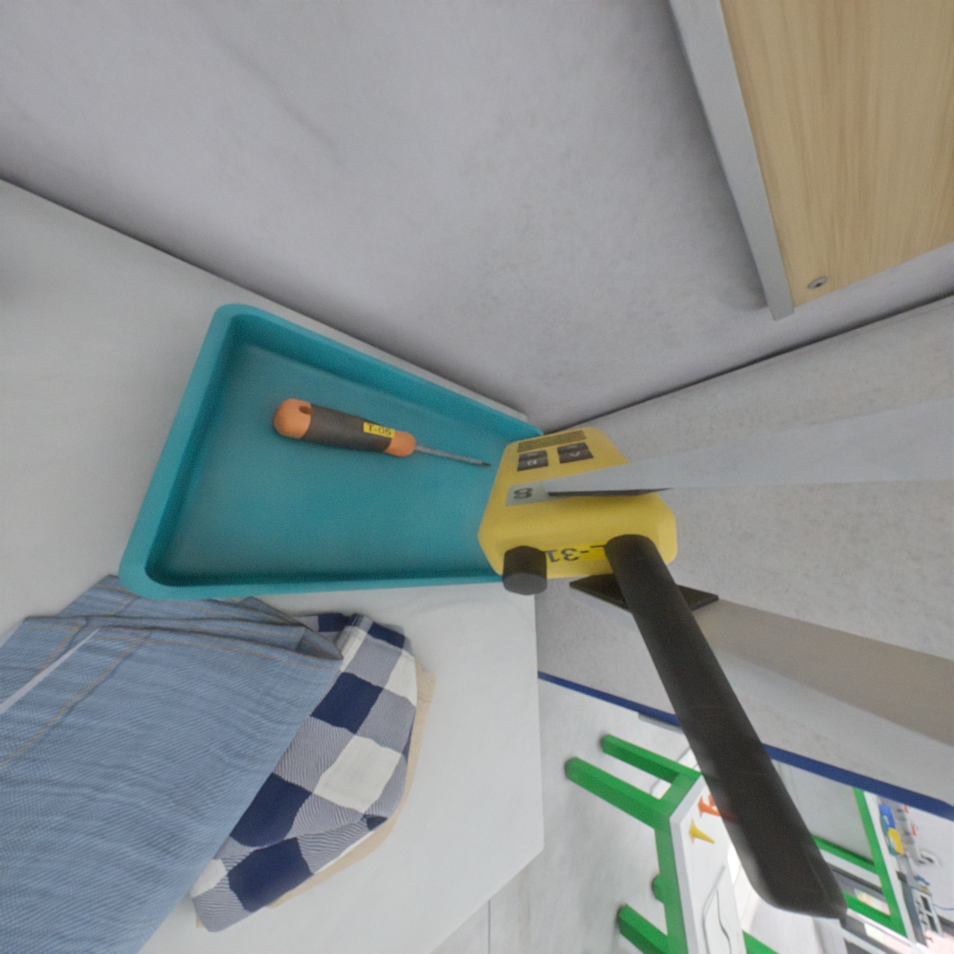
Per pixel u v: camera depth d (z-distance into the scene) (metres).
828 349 0.284
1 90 0.143
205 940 0.153
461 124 0.153
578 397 0.406
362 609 0.236
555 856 1.361
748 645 0.057
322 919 0.182
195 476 0.187
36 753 0.130
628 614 0.076
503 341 0.304
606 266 0.226
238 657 0.168
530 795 0.294
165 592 0.144
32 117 0.151
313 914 0.180
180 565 0.175
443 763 0.248
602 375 0.358
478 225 0.199
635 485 0.064
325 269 0.230
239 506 0.199
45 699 0.135
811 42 0.119
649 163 0.167
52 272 0.173
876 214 0.178
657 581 0.070
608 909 1.483
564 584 0.427
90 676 0.144
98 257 0.187
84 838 0.129
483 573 0.291
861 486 0.251
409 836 0.221
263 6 0.120
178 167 0.170
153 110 0.149
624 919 1.476
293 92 0.143
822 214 0.178
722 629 0.064
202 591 0.153
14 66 0.136
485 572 0.301
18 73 0.138
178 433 0.161
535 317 0.273
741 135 0.144
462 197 0.183
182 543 0.178
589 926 1.390
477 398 0.380
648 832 1.815
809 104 0.136
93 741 0.139
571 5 0.120
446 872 0.231
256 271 0.231
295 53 0.132
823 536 0.260
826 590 0.252
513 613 0.334
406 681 0.201
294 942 0.172
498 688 0.299
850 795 3.287
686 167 0.169
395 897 0.207
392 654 0.209
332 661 0.172
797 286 0.225
